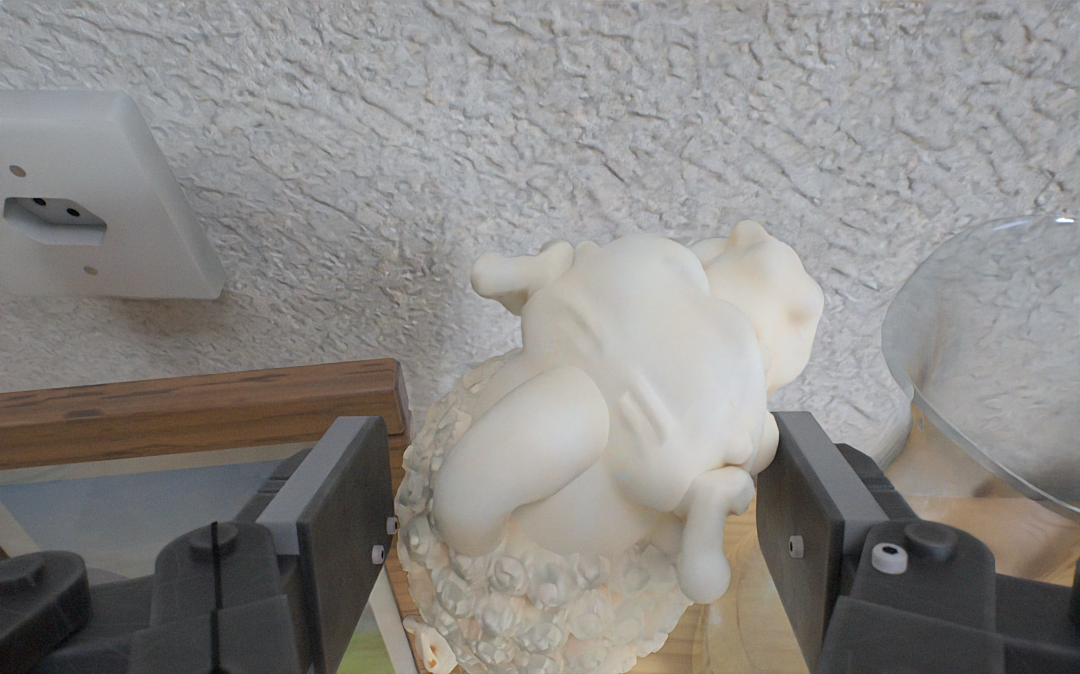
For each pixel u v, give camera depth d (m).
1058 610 0.080
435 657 0.154
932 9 0.202
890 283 0.286
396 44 0.219
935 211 0.257
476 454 0.102
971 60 0.213
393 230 0.279
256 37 0.220
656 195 0.259
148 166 0.249
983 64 0.213
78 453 0.208
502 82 0.227
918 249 0.271
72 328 0.341
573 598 0.115
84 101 0.236
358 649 0.300
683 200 0.260
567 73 0.224
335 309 0.319
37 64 0.232
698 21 0.208
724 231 0.270
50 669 0.079
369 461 0.120
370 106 0.237
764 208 0.260
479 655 0.124
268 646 0.062
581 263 0.113
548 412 0.102
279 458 0.225
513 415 0.103
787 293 0.111
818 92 0.224
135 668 0.060
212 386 0.205
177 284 0.292
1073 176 0.242
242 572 0.082
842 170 0.246
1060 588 0.083
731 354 0.102
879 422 0.363
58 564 0.084
